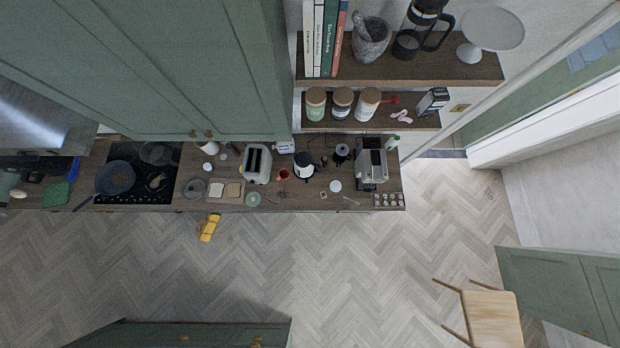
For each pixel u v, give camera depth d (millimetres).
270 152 1452
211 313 2013
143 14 395
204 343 1555
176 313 2015
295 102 1173
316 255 2160
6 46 466
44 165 1341
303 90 1070
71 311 2026
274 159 1505
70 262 2155
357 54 660
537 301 1720
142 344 1538
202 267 2133
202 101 667
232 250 2180
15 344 1949
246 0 363
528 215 2105
